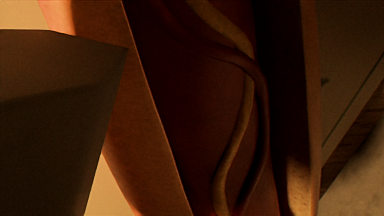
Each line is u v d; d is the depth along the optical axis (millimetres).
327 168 165
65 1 68
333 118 148
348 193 172
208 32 72
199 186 101
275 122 102
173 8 69
